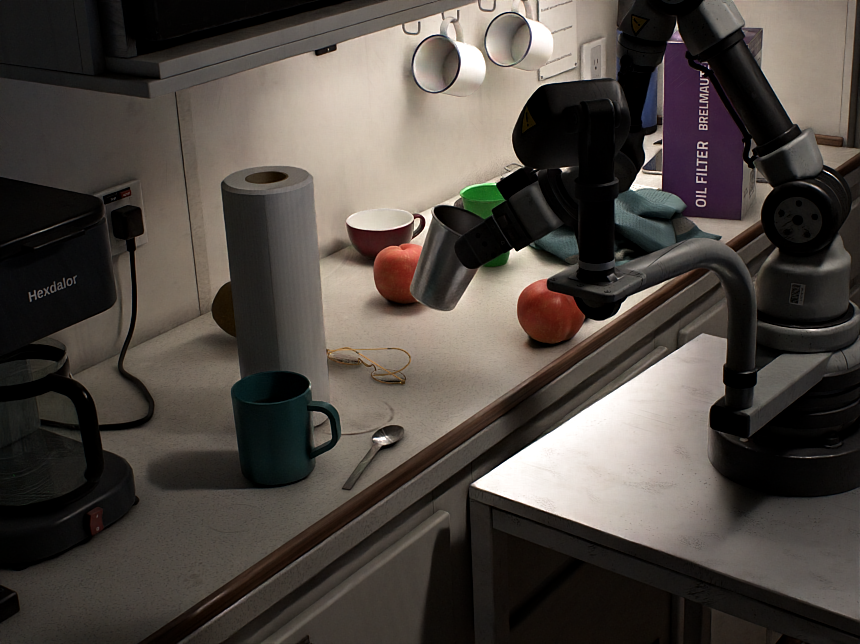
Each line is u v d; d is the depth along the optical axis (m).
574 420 1.630
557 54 2.546
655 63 1.428
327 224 2.109
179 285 1.879
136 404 1.664
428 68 2.206
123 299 1.802
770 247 2.206
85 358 1.768
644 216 2.095
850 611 1.258
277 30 1.393
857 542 1.363
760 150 1.404
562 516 1.432
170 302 1.871
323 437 1.565
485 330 1.826
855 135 2.577
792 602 1.283
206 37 1.374
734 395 1.308
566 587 1.809
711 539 1.379
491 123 2.421
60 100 1.661
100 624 1.248
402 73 2.190
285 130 1.993
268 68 1.941
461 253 1.534
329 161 2.085
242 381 1.483
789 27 2.546
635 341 1.835
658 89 2.738
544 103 1.106
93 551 1.362
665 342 1.954
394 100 2.186
